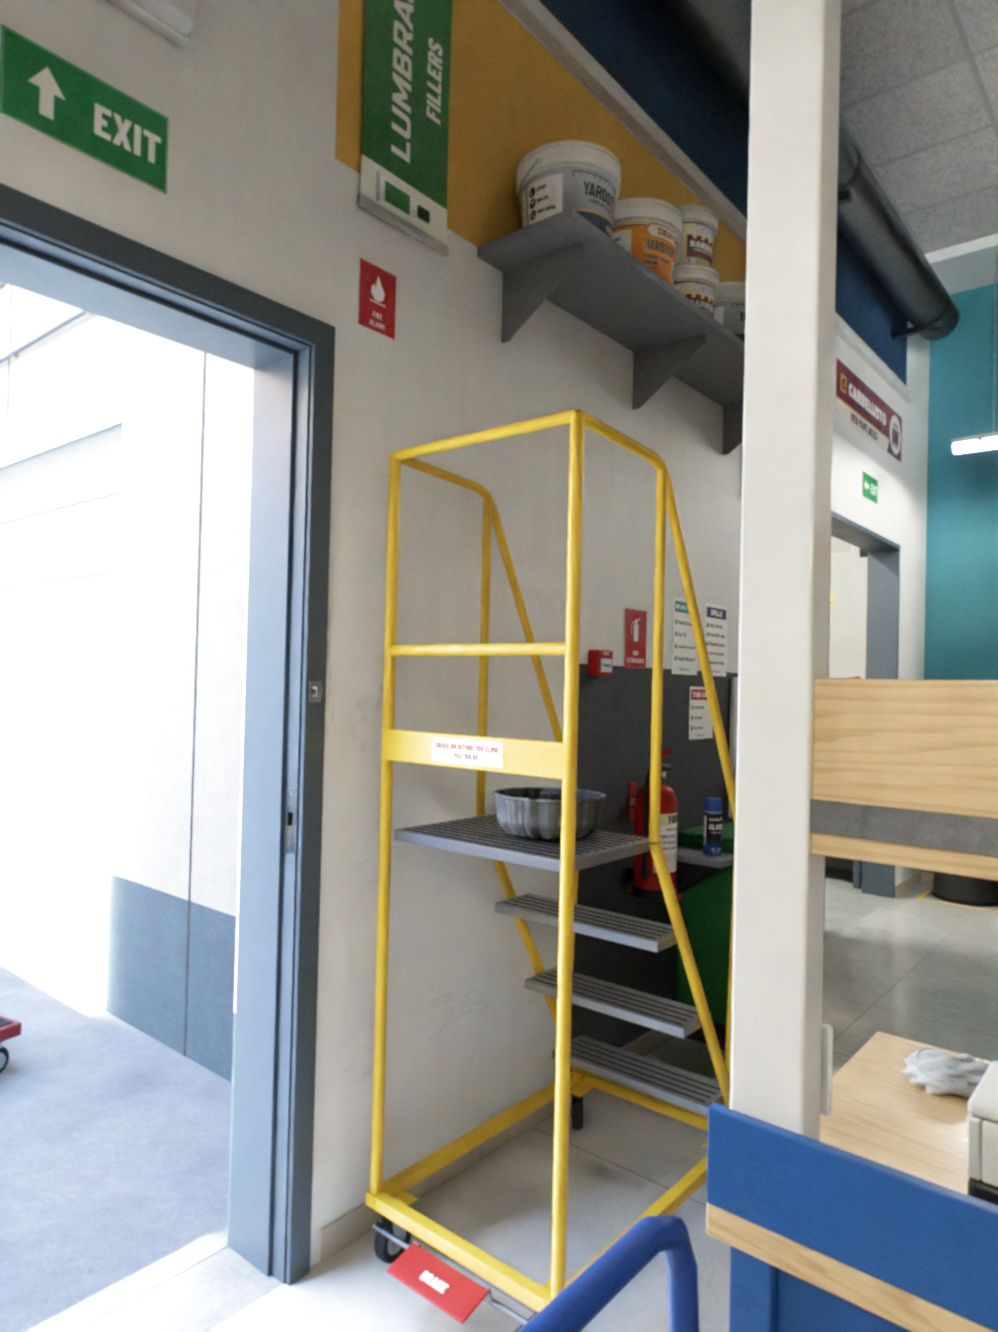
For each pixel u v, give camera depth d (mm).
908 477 5757
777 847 783
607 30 2850
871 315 5095
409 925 2178
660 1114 2677
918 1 3606
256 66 1807
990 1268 654
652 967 3140
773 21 807
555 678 2657
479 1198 2219
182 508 3118
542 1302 1640
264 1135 1930
